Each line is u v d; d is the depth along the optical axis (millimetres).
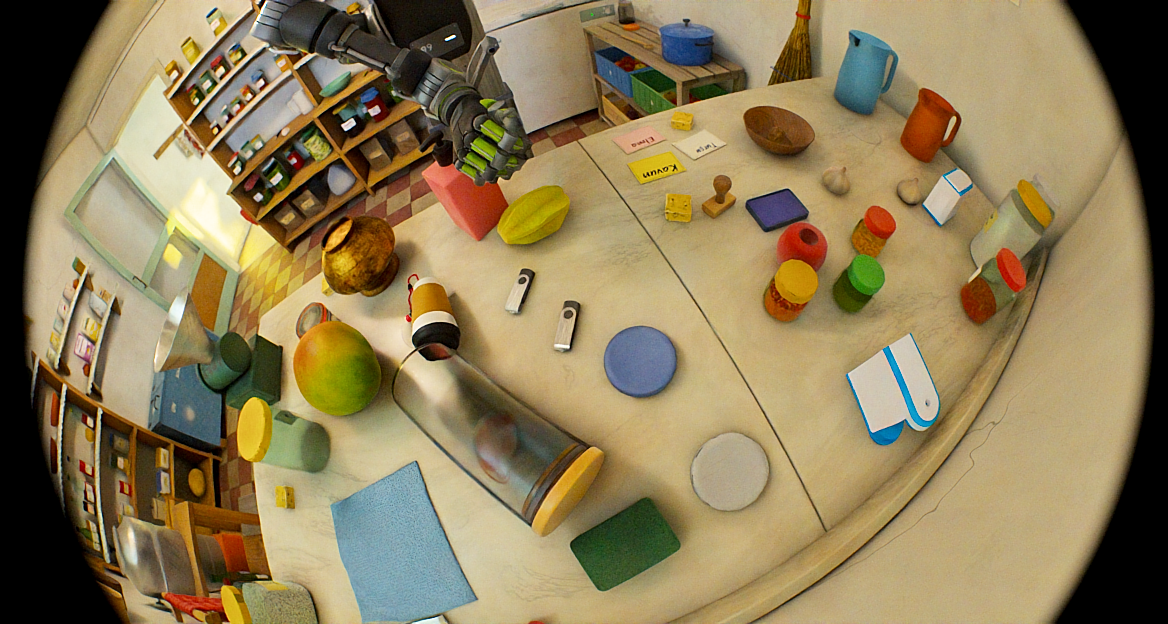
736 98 642
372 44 320
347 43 300
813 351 368
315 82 1524
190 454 1082
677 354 400
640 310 436
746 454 319
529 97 1854
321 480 381
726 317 411
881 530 210
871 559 178
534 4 1428
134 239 964
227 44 897
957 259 372
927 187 452
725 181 441
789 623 168
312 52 293
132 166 804
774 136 527
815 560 221
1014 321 254
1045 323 169
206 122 1150
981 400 224
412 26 471
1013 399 163
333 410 359
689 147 570
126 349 792
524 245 520
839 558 207
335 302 545
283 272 2027
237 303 2037
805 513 283
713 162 546
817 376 353
